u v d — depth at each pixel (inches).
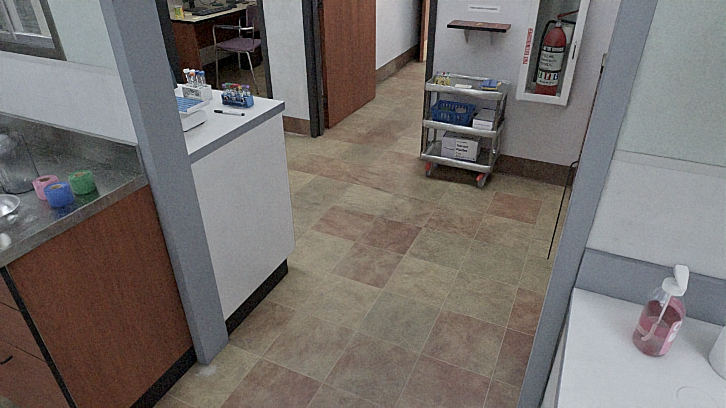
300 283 95.77
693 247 36.61
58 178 59.43
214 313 77.09
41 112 64.98
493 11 116.12
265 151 81.59
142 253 63.35
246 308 87.10
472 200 122.95
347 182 131.45
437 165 136.17
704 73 31.04
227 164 73.18
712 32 29.85
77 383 58.44
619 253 39.38
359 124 167.31
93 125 61.42
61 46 56.55
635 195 36.60
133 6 51.72
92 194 56.01
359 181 131.91
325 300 91.54
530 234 109.90
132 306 63.78
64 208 53.38
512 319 87.05
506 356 79.82
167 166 61.13
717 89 31.15
